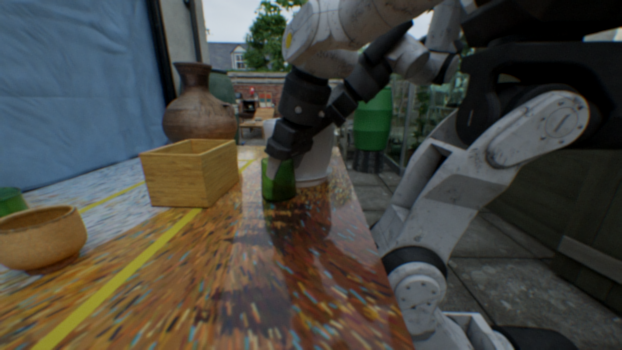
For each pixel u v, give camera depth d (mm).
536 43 313
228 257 334
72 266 313
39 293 269
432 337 506
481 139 344
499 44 361
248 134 6107
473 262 1358
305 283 289
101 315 243
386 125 2795
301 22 317
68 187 584
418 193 500
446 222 416
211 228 408
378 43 422
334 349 213
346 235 392
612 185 1025
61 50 629
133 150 887
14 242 266
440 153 471
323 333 227
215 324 235
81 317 240
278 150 424
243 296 269
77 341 217
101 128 748
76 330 227
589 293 1150
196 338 221
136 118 890
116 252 342
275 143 434
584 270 1134
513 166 351
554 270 1257
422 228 421
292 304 259
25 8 545
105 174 685
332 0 286
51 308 250
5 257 268
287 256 338
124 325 233
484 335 600
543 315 1026
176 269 309
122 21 813
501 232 1672
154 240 372
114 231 395
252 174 702
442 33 597
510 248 1491
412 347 215
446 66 607
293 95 386
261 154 955
